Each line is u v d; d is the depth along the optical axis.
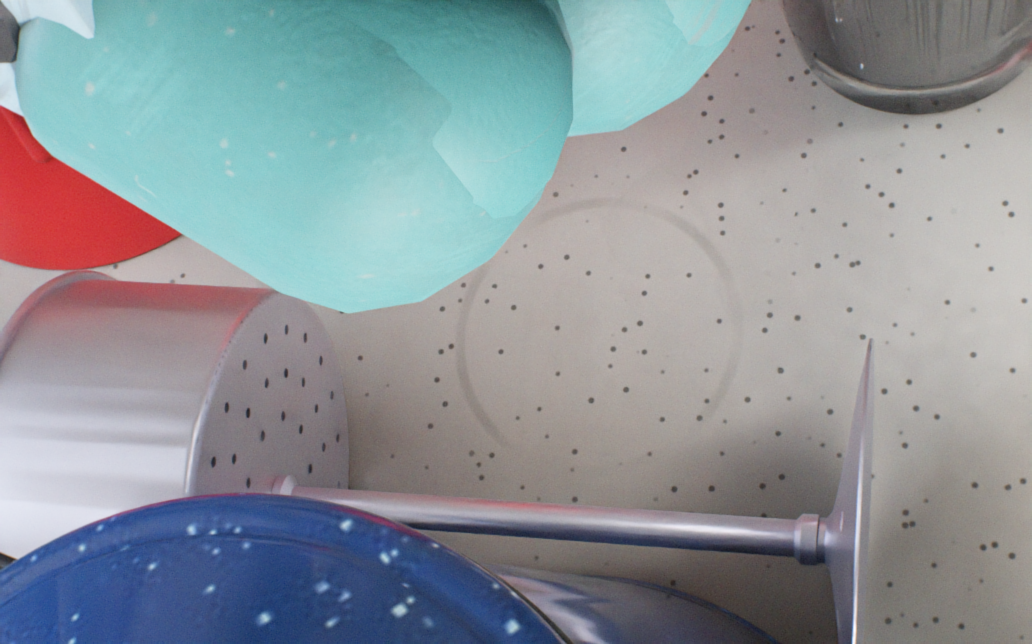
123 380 0.308
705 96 0.394
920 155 0.376
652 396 0.374
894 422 0.358
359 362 0.395
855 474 0.281
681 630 0.274
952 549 0.346
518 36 0.075
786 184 0.382
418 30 0.073
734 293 0.377
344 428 0.377
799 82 0.389
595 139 0.398
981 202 0.368
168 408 0.303
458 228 0.077
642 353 0.378
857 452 0.282
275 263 0.078
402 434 0.387
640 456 0.370
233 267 0.413
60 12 0.073
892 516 0.352
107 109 0.075
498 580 0.181
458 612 0.177
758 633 0.344
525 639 0.175
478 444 0.381
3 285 0.429
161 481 0.298
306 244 0.076
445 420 0.385
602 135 0.398
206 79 0.073
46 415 0.307
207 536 0.186
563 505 0.325
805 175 0.381
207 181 0.076
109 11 0.073
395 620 0.175
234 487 0.316
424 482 0.381
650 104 0.094
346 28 0.072
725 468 0.364
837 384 0.364
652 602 0.293
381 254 0.076
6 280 0.429
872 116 0.382
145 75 0.074
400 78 0.073
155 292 0.332
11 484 0.305
